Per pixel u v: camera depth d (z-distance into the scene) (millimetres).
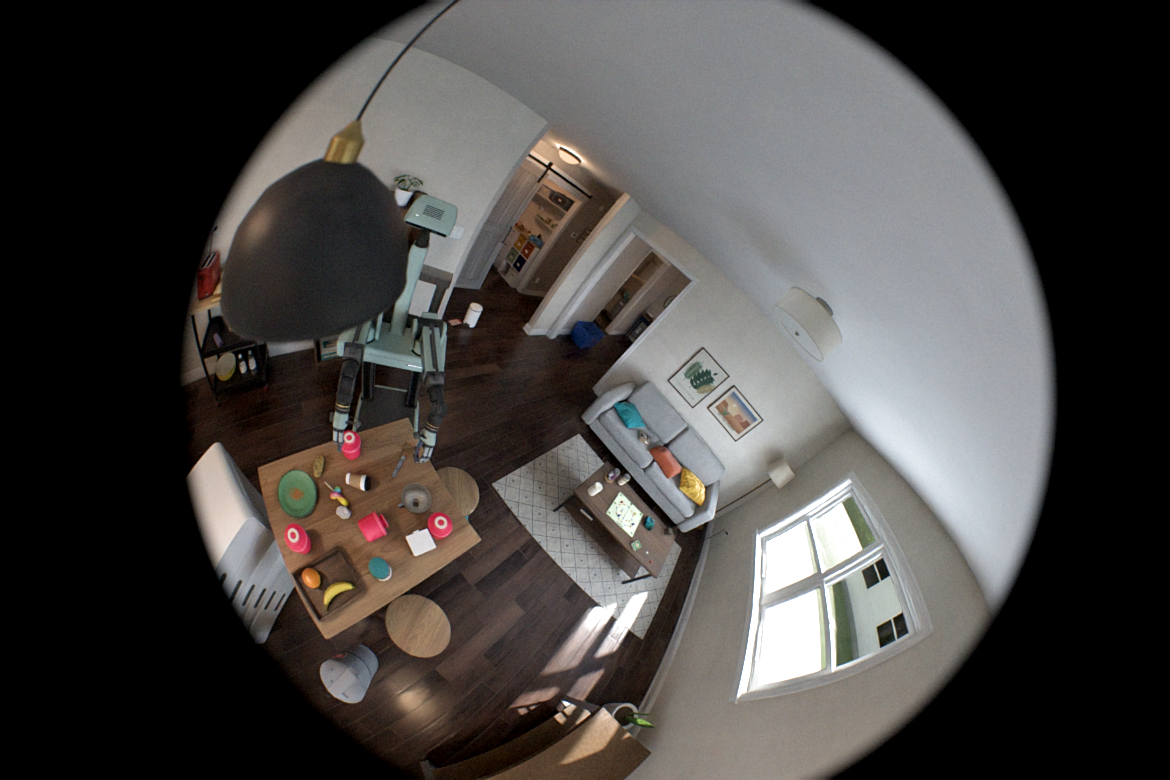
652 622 1772
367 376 1138
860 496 1558
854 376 1238
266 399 649
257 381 549
